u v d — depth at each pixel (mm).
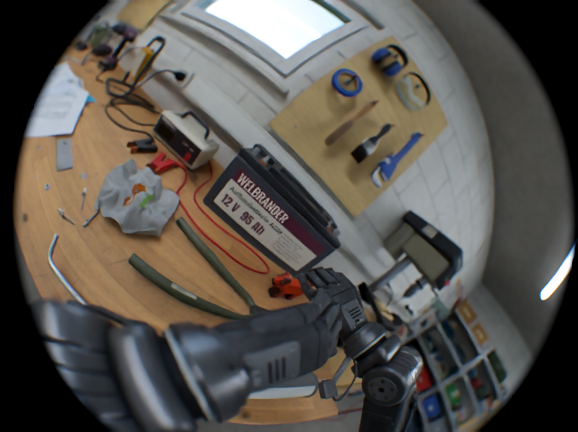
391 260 892
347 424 645
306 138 565
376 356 128
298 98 499
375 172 565
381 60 362
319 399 184
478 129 516
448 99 473
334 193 660
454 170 653
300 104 509
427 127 531
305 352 85
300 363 81
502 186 583
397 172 627
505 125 290
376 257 815
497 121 348
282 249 431
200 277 238
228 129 526
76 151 88
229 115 503
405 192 706
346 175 630
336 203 718
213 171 529
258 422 96
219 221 385
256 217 393
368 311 1096
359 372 135
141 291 136
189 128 377
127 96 254
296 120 535
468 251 987
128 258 144
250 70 463
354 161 606
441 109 481
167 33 275
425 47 346
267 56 468
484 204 770
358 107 514
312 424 573
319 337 94
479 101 409
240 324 84
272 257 442
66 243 54
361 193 664
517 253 504
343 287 217
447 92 455
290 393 140
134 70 218
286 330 89
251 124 525
